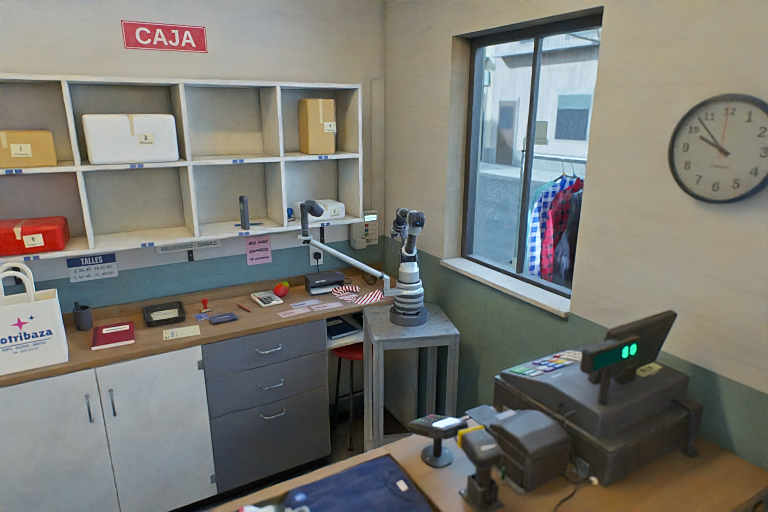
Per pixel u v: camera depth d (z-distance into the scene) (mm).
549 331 1955
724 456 1381
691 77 1371
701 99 1357
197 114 2323
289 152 2573
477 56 2259
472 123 2337
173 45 2210
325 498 1200
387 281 2234
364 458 1371
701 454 1389
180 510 2363
